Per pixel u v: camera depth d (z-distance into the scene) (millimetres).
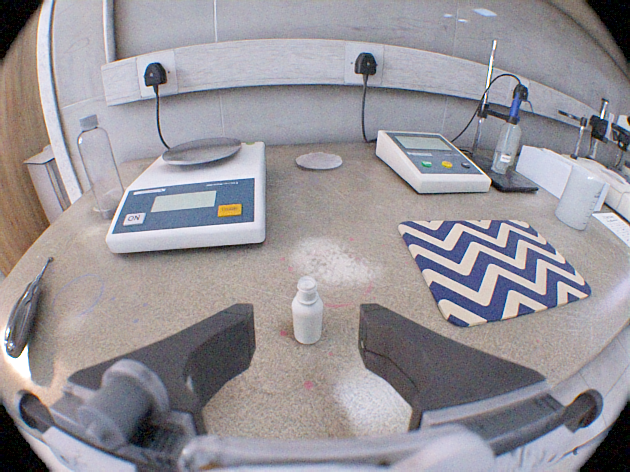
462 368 66
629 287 207
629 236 316
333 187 423
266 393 156
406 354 88
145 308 209
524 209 384
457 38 534
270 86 559
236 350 103
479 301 216
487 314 203
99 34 395
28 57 784
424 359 76
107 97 452
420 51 512
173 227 261
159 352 73
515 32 520
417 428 51
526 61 574
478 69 544
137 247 258
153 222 263
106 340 175
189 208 278
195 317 206
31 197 1080
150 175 330
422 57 520
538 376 53
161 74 440
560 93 595
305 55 492
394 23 506
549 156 469
